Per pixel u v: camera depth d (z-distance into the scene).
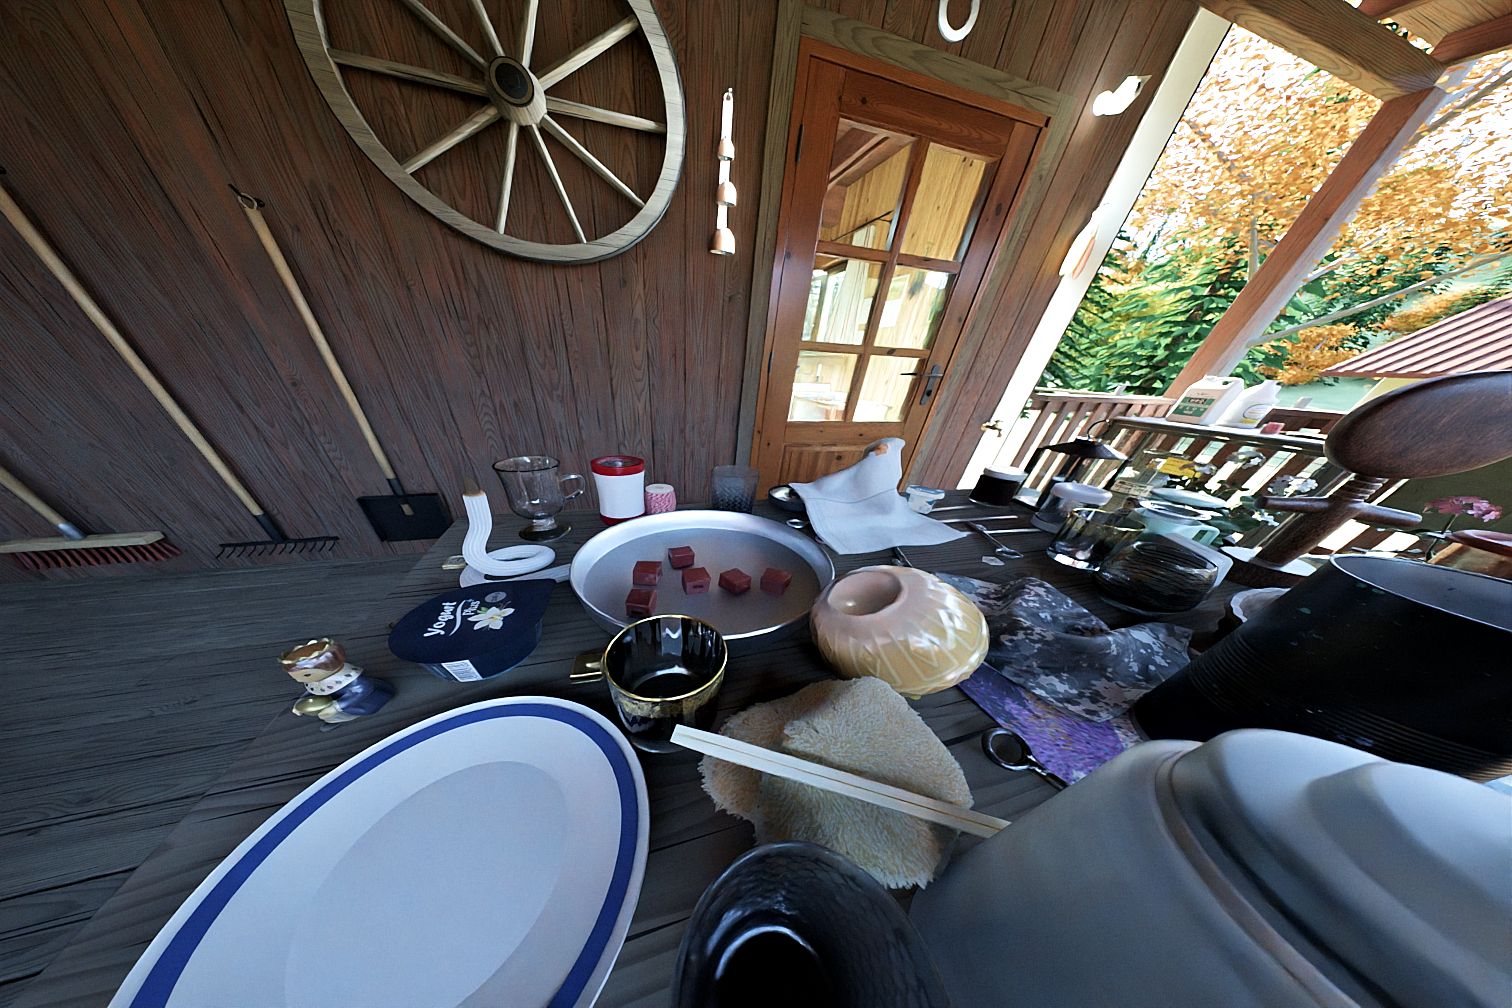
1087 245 1.513
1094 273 1.675
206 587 1.308
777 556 0.509
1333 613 0.196
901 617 0.262
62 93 0.787
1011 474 0.708
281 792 0.218
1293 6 1.233
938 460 2.099
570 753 0.239
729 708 0.286
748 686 0.306
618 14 0.917
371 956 0.159
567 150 1.027
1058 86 1.239
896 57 1.079
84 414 1.079
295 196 0.949
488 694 0.287
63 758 0.770
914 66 1.101
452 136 0.922
